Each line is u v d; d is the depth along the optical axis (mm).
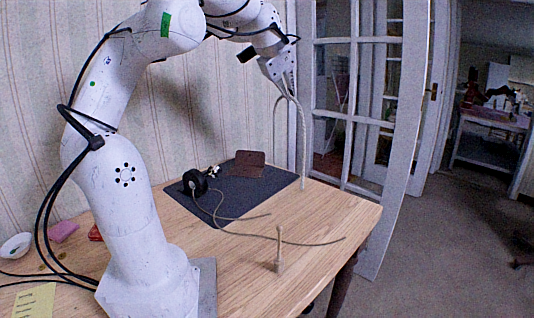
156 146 711
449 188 1974
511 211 1458
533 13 1573
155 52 262
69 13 404
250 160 832
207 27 375
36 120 426
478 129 4394
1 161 373
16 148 400
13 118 378
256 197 639
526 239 1004
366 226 498
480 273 991
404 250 1309
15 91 366
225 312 317
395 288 1053
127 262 234
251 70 902
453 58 1769
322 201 610
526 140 1456
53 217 508
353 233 480
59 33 405
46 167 472
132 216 222
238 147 970
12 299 256
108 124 276
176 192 674
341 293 686
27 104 398
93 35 472
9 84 349
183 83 716
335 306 725
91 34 467
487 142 2436
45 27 373
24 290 283
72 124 183
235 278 383
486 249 1150
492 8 2027
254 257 432
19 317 228
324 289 1117
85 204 578
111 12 482
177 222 538
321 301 1047
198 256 433
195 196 641
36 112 421
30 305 259
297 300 335
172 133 740
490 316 725
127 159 207
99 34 482
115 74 282
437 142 2175
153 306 245
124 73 293
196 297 320
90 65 494
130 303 235
